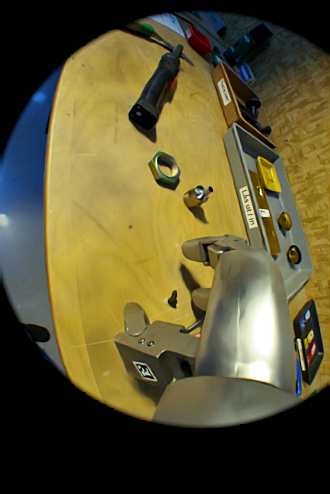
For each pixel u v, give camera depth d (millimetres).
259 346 59
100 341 137
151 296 182
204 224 272
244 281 83
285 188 540
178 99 319
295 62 521
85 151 174
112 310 152
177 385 50
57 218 142
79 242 150
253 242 338
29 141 814
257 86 622
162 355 82
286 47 536
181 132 297
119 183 193
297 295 454
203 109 375
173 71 274
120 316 155
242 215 362
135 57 268
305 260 498
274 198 515
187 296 214
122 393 133
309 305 441
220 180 340
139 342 91
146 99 222
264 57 596
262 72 606
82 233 153
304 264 499
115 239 173
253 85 633
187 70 381
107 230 170
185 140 298
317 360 425
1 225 652
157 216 216
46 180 143
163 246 210
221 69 437
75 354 121
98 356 132
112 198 182
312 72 488
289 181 554
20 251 692
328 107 468
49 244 133
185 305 208
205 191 238
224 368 56
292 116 542
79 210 156
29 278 691
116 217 180
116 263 167
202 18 662
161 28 364
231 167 374
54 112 159
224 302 77
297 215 517
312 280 504
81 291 140
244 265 95
